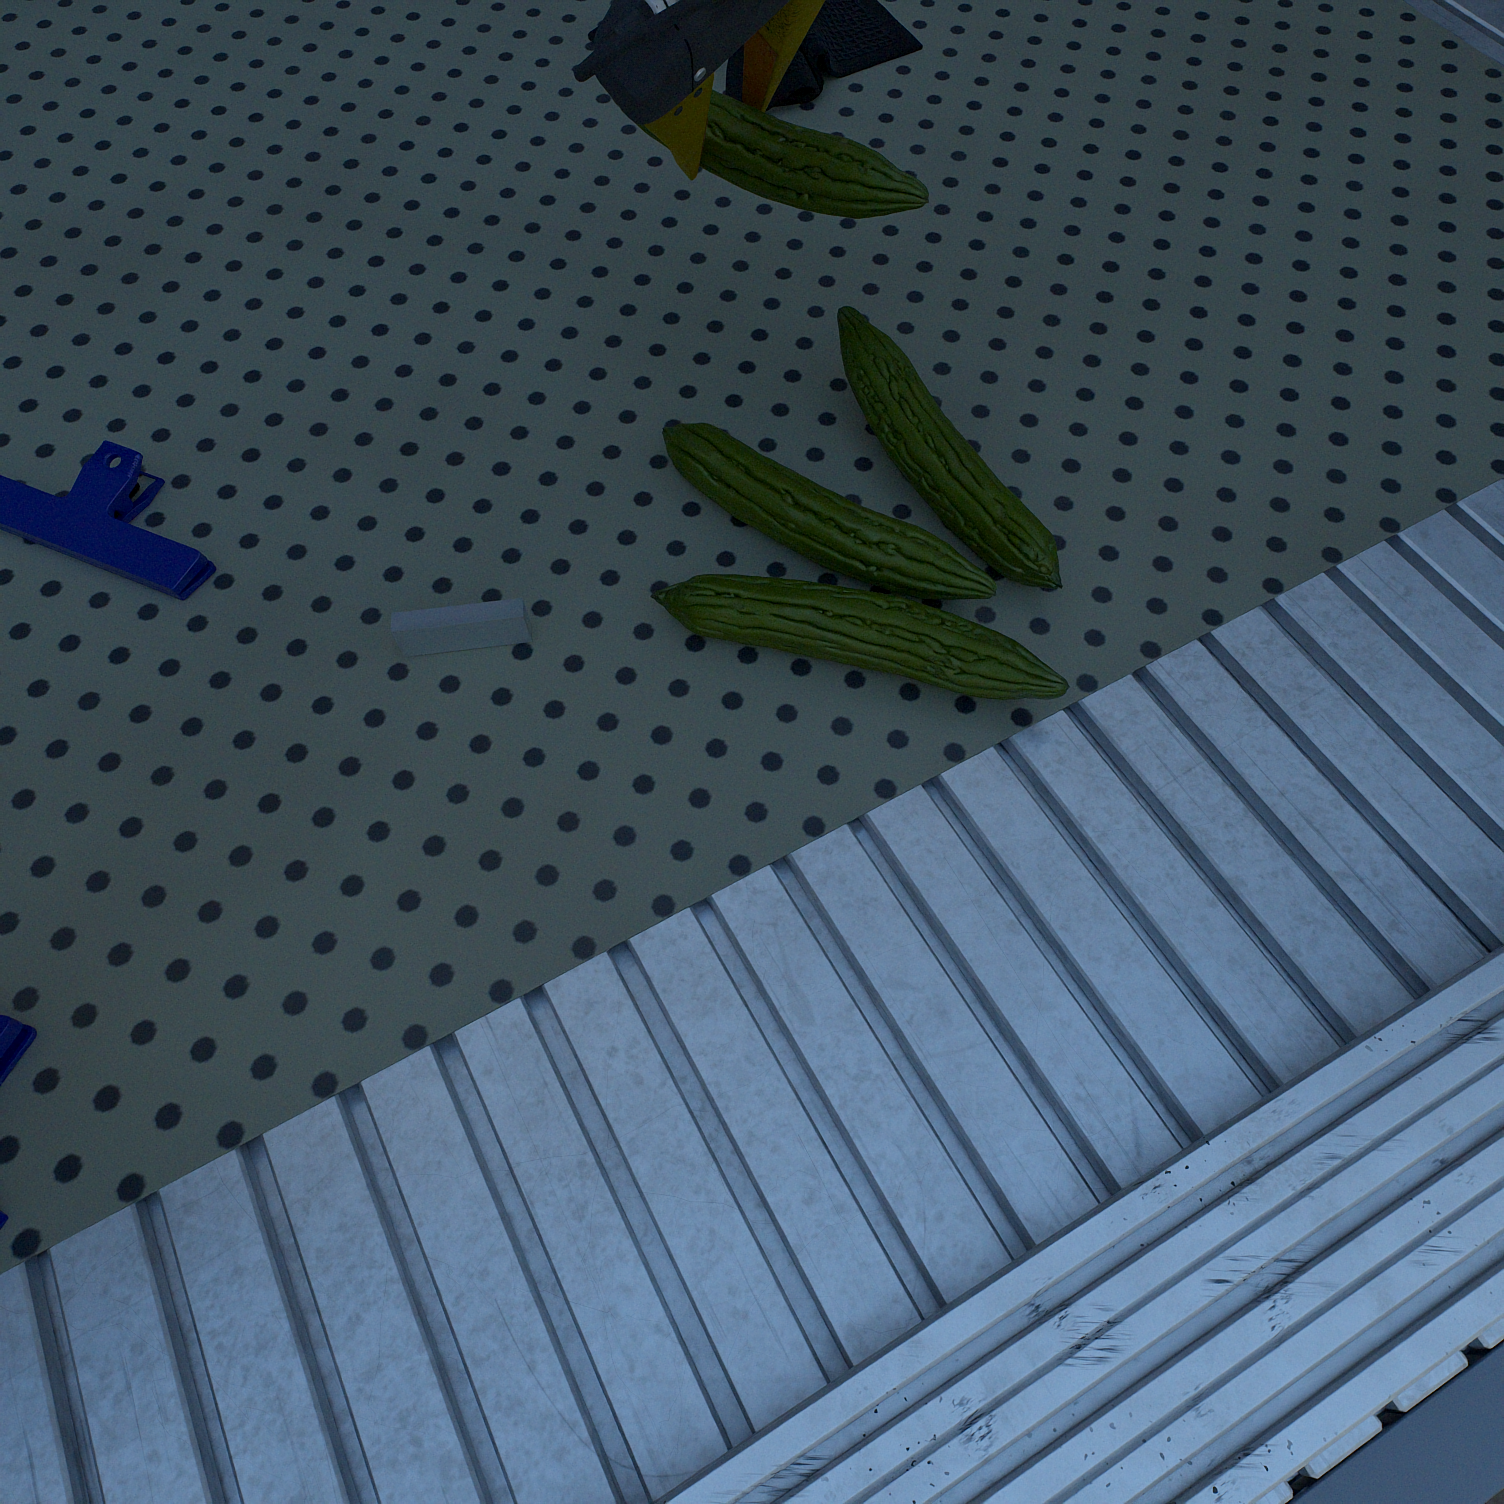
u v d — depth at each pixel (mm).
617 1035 458
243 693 538
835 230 693
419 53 785
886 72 768
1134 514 583
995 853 495
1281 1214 396
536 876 491
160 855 499
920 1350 377
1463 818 500
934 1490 359
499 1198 436
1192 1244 391
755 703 532
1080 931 477
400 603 563
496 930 480
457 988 468
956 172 717
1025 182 711
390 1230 429
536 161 728
